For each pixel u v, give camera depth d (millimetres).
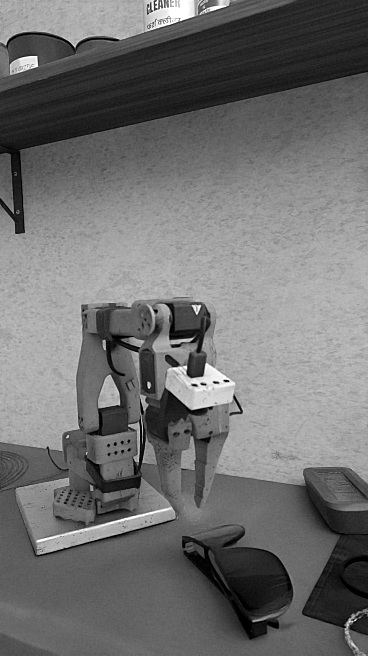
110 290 825
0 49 783
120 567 488
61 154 849
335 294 660
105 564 495
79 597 442
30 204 889
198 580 461
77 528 534
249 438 733
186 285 760
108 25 786
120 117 744
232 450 747
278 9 474
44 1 839
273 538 535
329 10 479
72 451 600
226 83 637
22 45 705
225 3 548
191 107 715
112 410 537
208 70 598
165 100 686
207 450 407
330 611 409
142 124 773
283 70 606
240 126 701
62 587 458
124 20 772
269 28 508
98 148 814
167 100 686
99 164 815
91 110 712
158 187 769
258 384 720
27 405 932
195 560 489
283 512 596
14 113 713
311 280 673
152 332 393
